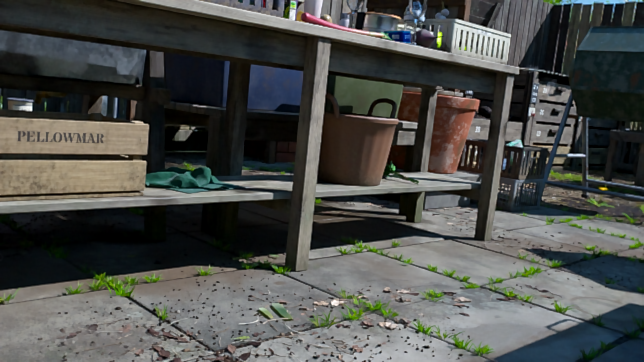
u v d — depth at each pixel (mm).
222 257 1880
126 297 1472
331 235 2328
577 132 6500
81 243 1868
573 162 6554
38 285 1475
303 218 1789
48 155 1582
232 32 1580
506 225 2917
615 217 3545
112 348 1181
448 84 2244
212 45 1547
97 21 1342
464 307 1641
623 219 3510
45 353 1132
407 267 1985
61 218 2156
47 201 1345
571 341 1473
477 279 1928
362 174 2062
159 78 1968
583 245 2561
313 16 1731
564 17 7820
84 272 1600
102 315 1334
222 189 1715
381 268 1942
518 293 1824
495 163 2458
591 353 1377
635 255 2535
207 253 1906
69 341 1191
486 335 1454
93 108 2264
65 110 3952
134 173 1486
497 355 1341
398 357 1278
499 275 2002
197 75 2270
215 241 2053
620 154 7048
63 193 1400
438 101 3067
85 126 1386
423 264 2044
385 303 1538
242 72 1981
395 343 1350
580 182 5328
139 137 1480
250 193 1715
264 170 3974
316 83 1736
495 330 1493
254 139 2204
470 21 5802
